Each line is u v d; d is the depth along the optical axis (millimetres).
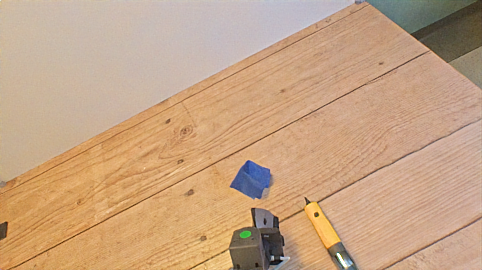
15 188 1074
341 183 770
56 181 1039
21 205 1023
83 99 961
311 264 688
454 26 1887
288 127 903
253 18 987
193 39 956
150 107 1110
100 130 1096
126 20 818
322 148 837
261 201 802
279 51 1085
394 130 808
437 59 890
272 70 1045
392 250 659
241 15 959
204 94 1070
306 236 724
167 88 1072
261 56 1096
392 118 828
